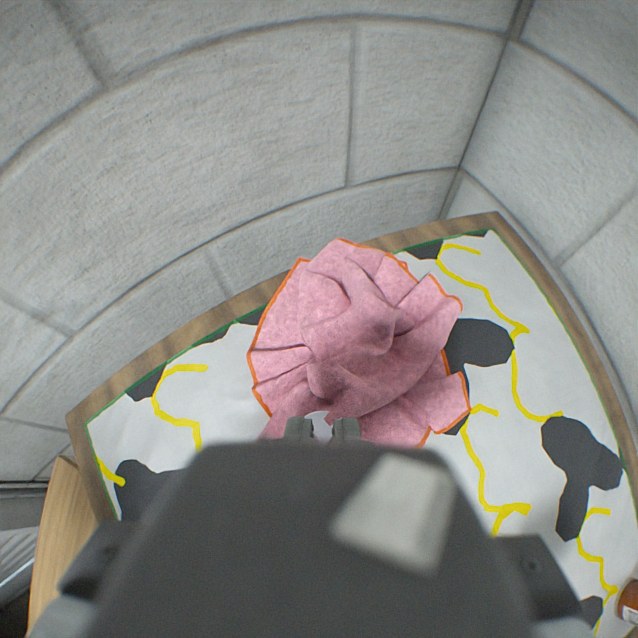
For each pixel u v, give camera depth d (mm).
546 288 228
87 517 319
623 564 216
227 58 73
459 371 238
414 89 121
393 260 218
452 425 233
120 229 189
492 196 237
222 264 310
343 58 88
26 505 545
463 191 269
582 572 223
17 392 288
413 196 289
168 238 231
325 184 238
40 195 110
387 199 287
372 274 236
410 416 235
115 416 266
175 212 204
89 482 269
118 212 171
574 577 224
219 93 102
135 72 61
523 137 134
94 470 269
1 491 414
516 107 108
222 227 251
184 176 169
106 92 66
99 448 267
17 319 199
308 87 114
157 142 125
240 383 254
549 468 229
